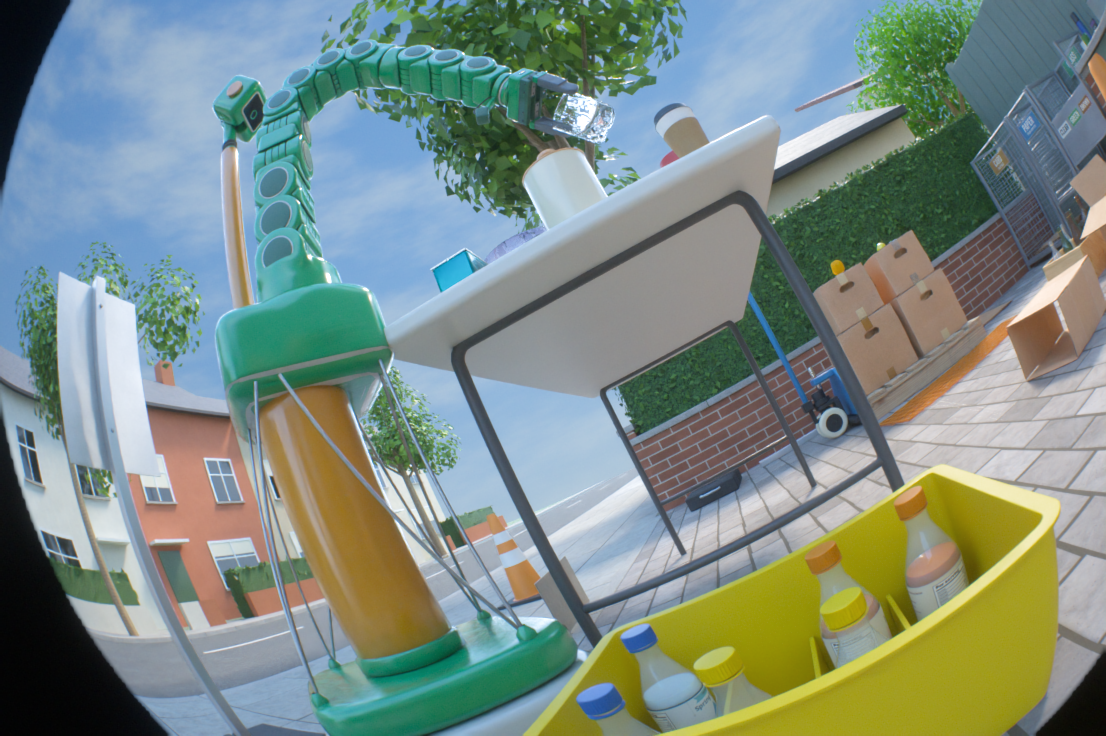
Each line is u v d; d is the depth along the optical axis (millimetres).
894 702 198
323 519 608
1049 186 2444
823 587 478
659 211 790
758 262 3771
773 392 3441
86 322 679
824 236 3726
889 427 1974
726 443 3438
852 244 3670
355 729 380
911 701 193
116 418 704
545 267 784
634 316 1282
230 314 633
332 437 671
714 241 1045
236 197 945
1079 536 343
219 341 617
